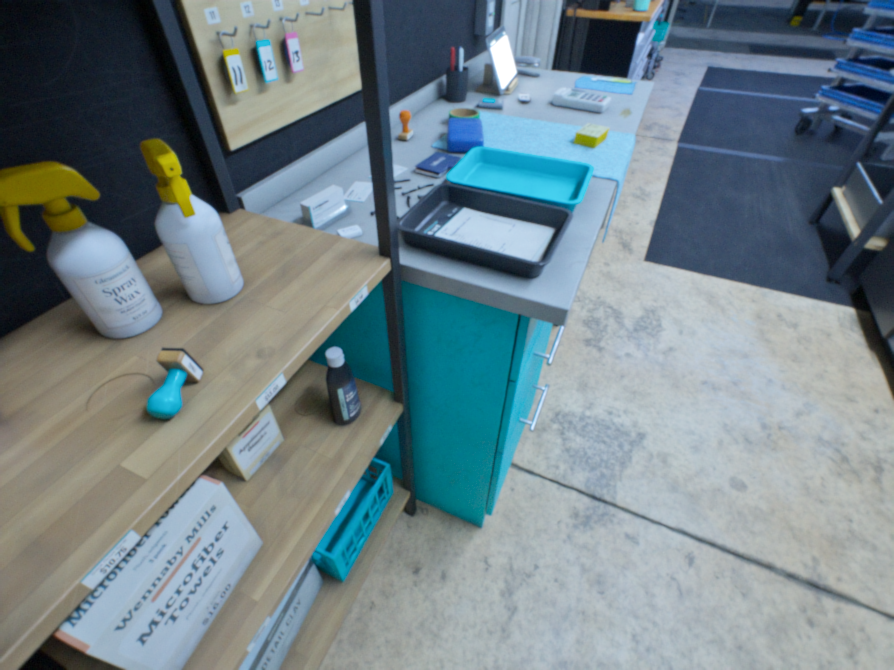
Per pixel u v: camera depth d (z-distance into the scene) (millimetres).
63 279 493
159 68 637
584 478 1438
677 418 1615
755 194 2930
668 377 1759
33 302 579
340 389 840
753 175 3145
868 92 3533
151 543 540
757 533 1319
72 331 565
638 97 1464
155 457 436
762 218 2696
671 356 1844
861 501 1397
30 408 478
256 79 773
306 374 1015
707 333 1949
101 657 482
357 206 900
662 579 1223
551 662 1085
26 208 544
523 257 758
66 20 529
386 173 601
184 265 560
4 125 505
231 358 534
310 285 641
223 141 761
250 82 764
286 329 572
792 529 1329
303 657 956
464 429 1017
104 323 535
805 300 2126
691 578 1226
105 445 446
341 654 1091
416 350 905
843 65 3342
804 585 1219
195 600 610
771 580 1227
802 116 3616
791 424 1603
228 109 740
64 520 391
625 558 1261
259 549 735
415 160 1073
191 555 578
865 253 2422
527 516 1345
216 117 734
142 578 512
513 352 810
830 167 3251
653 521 1345
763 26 7394
